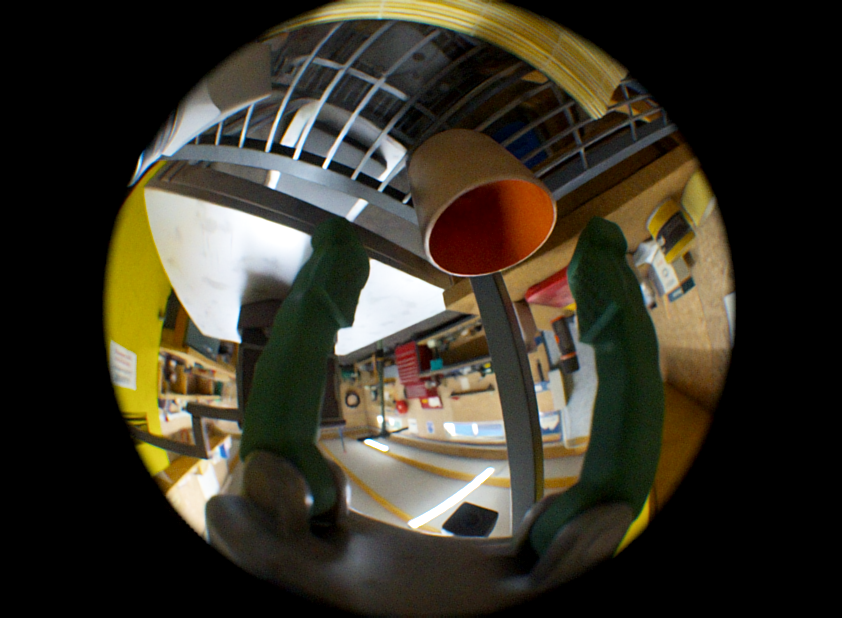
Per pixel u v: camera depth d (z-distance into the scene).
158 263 0.192
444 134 0.083
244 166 0.488
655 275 0.234
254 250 0.151
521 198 0.108
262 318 0.231
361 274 0.078
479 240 0.139
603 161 0.088
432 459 3.090
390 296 0.314
